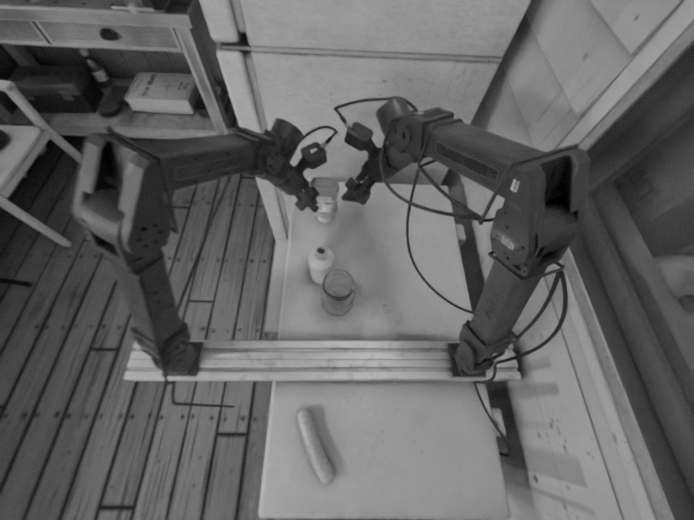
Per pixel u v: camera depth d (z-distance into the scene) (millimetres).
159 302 438
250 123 827
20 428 1312
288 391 640
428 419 624
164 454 1287
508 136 725
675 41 377
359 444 600
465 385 657
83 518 1182
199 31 1840
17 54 1873
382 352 644
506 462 694
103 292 1608
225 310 1585
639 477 404
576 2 532
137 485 1235
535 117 626
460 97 750
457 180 1029
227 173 451
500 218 354
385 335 702
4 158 1456
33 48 1941
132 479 1244
